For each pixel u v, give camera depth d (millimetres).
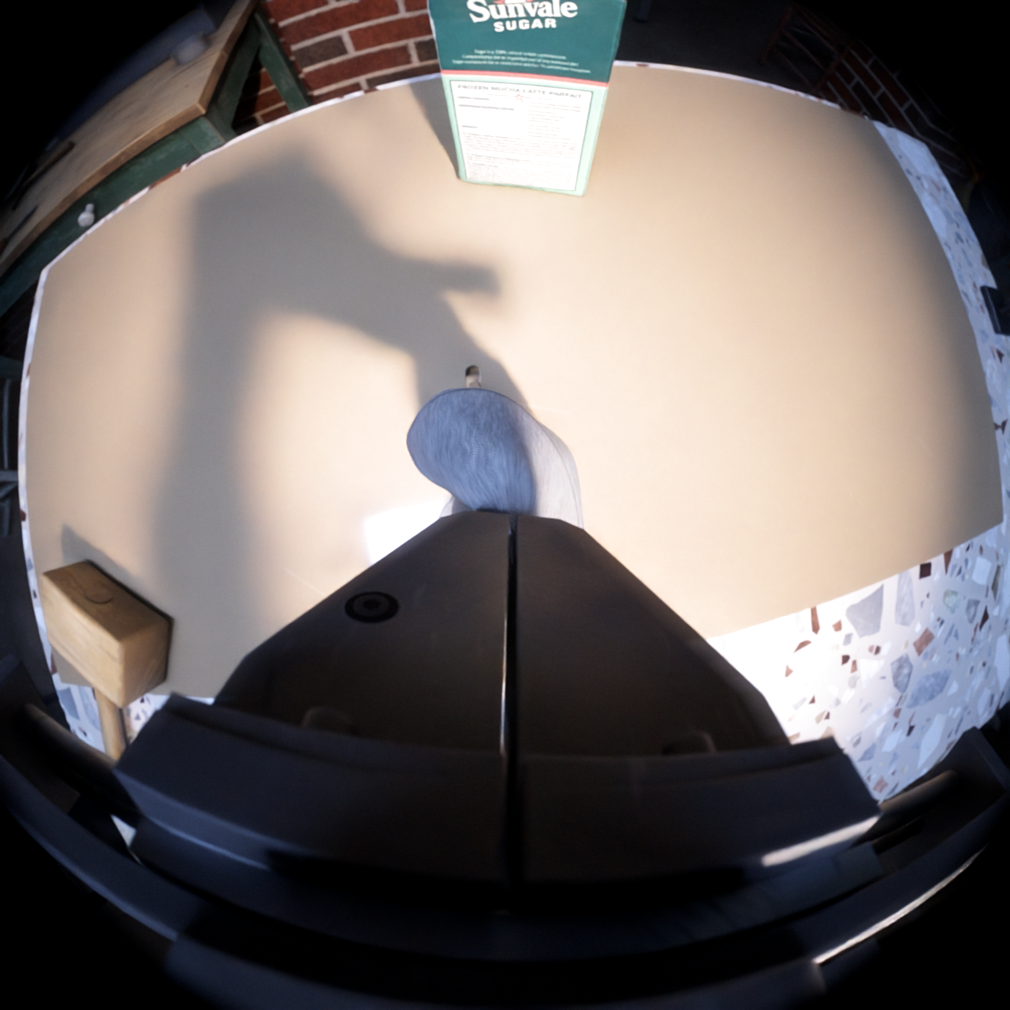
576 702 50
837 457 270
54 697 868
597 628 65
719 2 1021
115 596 257
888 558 270
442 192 274
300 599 277
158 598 280
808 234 269
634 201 272
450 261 274
